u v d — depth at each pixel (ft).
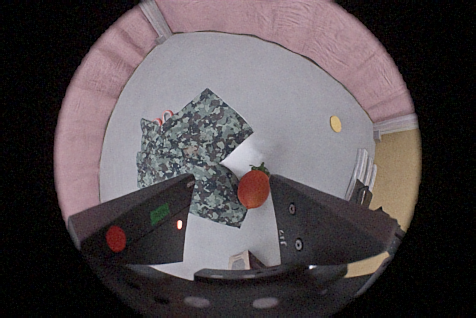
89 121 0.436
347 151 0.741
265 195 0.551
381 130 0.575
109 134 0.763
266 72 0.746
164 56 0.753
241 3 0.296
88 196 0.522
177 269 0.762
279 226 0.224
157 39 0.635
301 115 0.745
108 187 0.767
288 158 0.748
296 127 0.746
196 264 0.759
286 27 0.480
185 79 0.752
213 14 0.470
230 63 0.748
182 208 0.220
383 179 0.960
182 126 0.727
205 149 0.688
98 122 0.605
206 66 0.750
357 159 0.721
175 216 0.183
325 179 0.745
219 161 0.744
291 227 0.172
